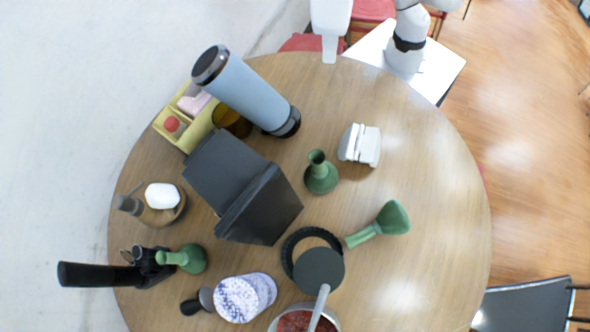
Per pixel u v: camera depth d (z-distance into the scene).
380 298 0.392
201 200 0.514
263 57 0.639
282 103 0.457
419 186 0.454
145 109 0.638
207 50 0.342
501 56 1.415
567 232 0.879
